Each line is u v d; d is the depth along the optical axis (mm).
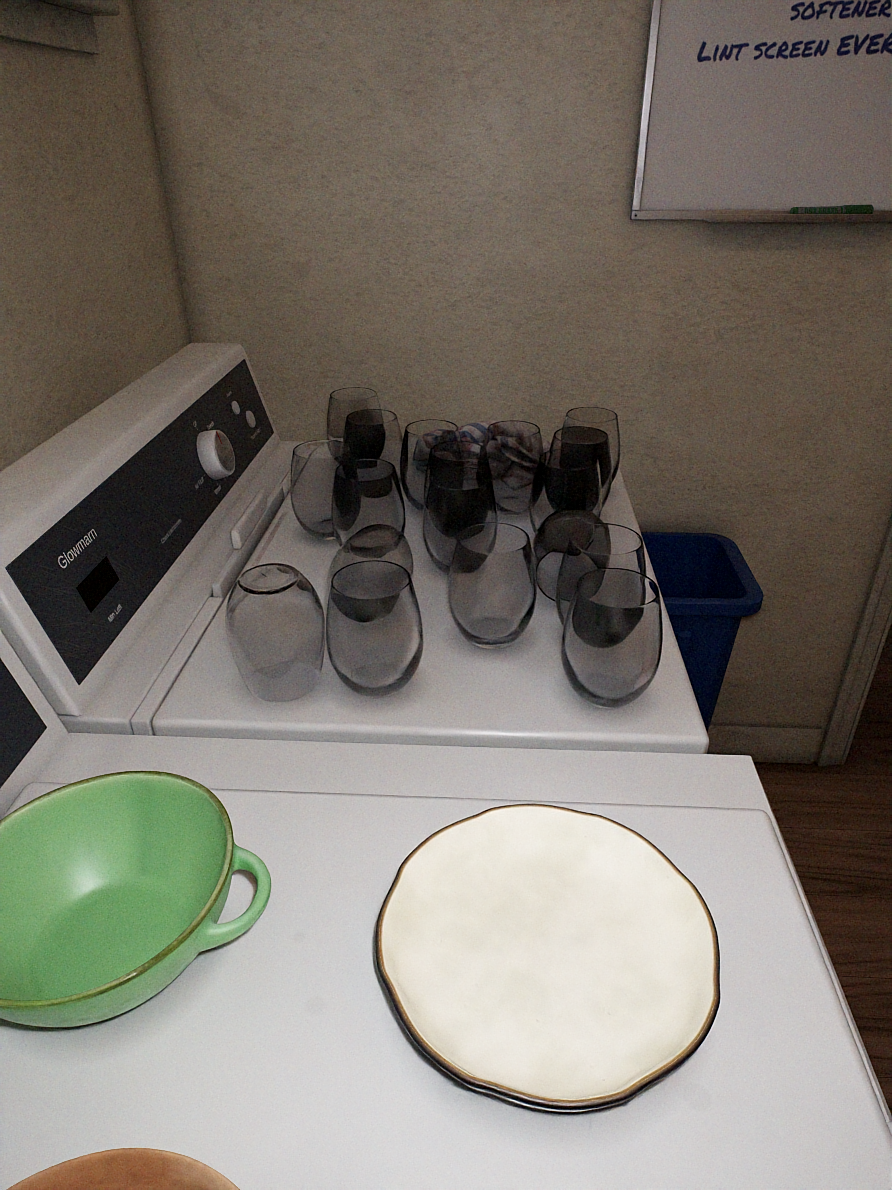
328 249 1398
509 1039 391
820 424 1507
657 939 437
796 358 1447
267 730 650
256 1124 368
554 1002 408
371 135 1304
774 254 1361
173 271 1406
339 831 522
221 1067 391
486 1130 365
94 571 711
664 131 1269
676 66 1224
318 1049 398
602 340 1451
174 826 480
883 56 1203
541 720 650
